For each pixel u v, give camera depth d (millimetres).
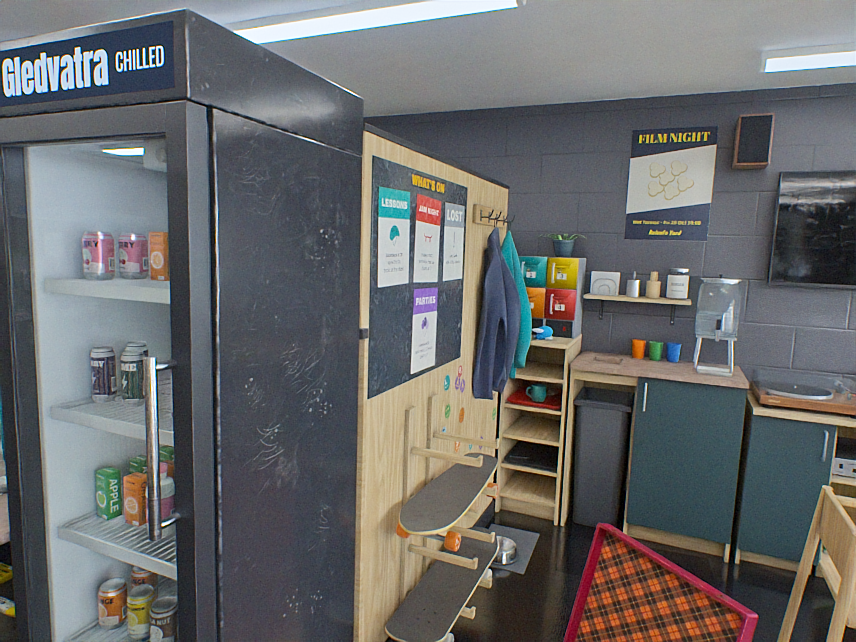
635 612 1735
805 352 2864
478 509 1915
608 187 3159
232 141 1069
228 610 1167
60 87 1089
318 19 2059
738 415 2621
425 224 1970
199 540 1076
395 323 1822
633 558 1788
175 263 1012
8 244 1206
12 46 1133
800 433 2538
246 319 1145
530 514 3144
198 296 1024
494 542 2387
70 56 1069
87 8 2127
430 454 1959
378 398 1770
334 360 1461
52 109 1105
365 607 1807
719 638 1506
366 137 1573
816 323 2832
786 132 2798
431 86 2985
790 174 2747
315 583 1466
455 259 2267
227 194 1068
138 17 991
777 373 2923
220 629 1155
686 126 2972
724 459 2664
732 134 2892
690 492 2740
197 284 1019
